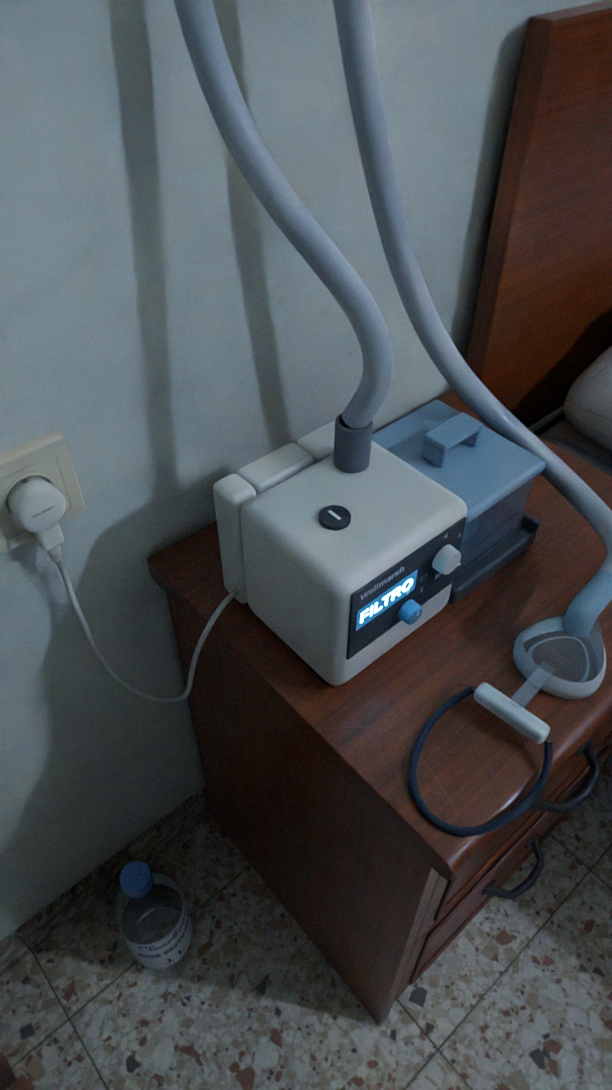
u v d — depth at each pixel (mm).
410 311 571
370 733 551
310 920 924
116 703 801
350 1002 928
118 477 622
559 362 980
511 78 676
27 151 433
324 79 542
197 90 482
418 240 713
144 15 435
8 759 730
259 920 997
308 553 506
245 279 596
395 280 556
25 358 505
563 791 848
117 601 709
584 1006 925
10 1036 901
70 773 815
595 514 631
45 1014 918
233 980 945
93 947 972
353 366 754
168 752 936
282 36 501
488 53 639
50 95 425
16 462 534
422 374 848
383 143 486
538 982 944
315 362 710
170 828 1038
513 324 843
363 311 480
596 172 784
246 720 721
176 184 509
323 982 944
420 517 530
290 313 651
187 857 1057
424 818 504
